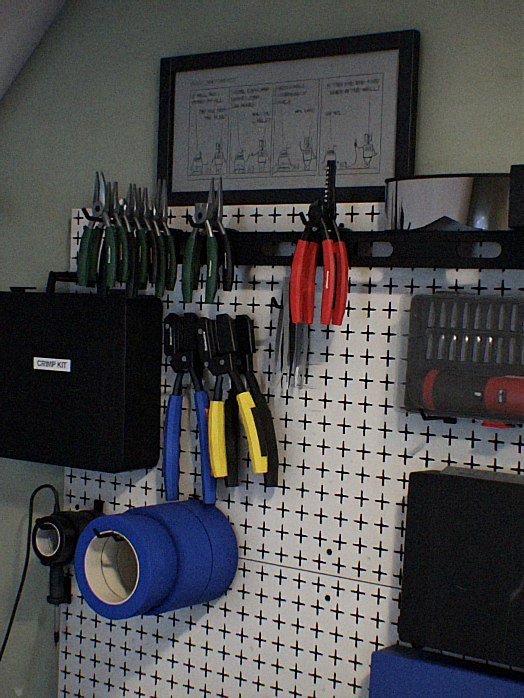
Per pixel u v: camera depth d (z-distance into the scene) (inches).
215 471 52.46
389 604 50.03
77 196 61.31
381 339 50.08
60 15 61.84
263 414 52.51
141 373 55.86
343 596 51.33
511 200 41.94
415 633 46.88
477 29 48.32
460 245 47.93
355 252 50.65
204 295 55.51
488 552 45.25
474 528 45.61
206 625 55.70
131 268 51.58
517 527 44.62
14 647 64.45
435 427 48.68
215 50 56.04
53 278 57.56
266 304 53.50
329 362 51.59
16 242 63.95
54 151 62.22
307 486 52.33
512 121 47.50
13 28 60.94
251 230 53.90
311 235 50.06
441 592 46.31
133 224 52.77
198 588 52.34
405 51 49.29
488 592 45.18
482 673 45.94
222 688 56.24
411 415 49.31
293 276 48.71
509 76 47.55
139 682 58.14
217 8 55.94
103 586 51.98
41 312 57.91
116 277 50.65
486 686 45.45
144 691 57.96
